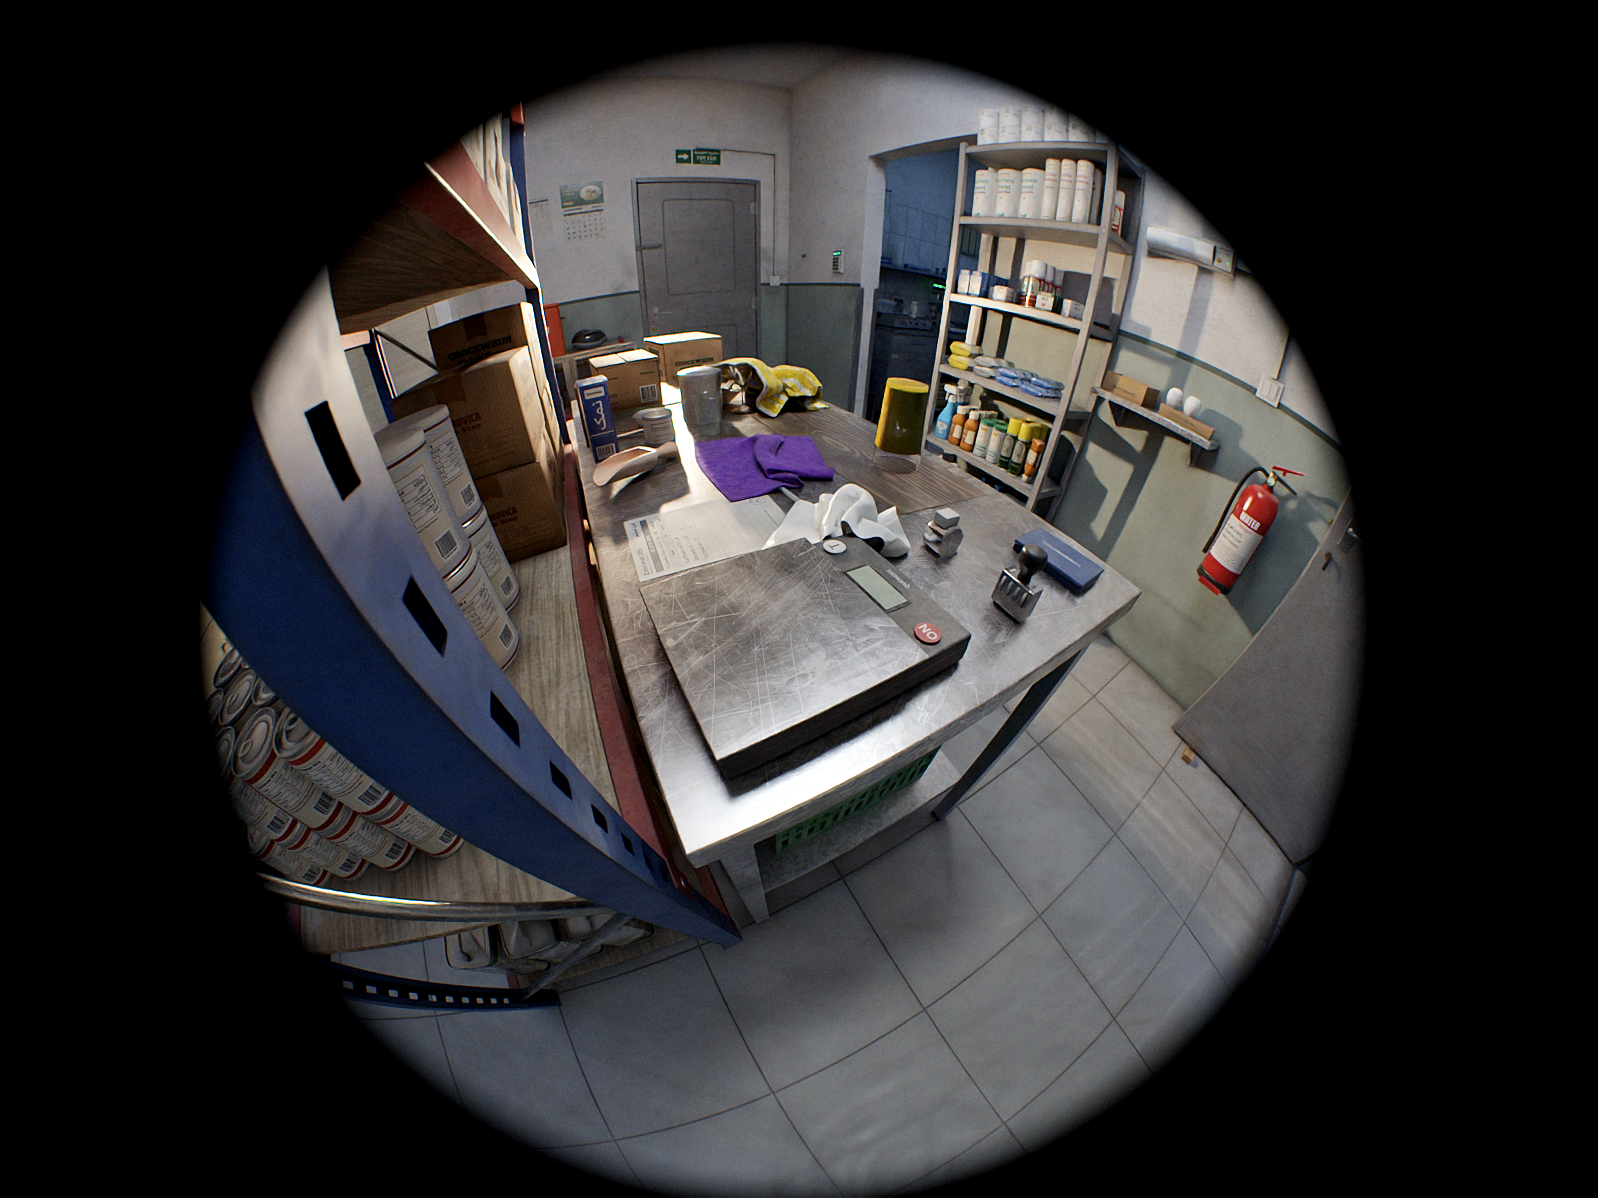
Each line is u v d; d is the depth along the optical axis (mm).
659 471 652
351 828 236
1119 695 1330
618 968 747
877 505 568
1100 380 1177
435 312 1247
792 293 2778
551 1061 546
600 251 2042
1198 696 1186
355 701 67
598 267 2116
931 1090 537
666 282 2405
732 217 2228
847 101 1309
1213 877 767
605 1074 550
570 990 688
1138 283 861
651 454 623
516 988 562
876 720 316
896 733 307
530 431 582
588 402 612
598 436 661
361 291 279
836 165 1720
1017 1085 506
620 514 547
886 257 2884
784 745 283
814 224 2184
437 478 353
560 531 700
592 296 2242
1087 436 1354
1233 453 835
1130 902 791
